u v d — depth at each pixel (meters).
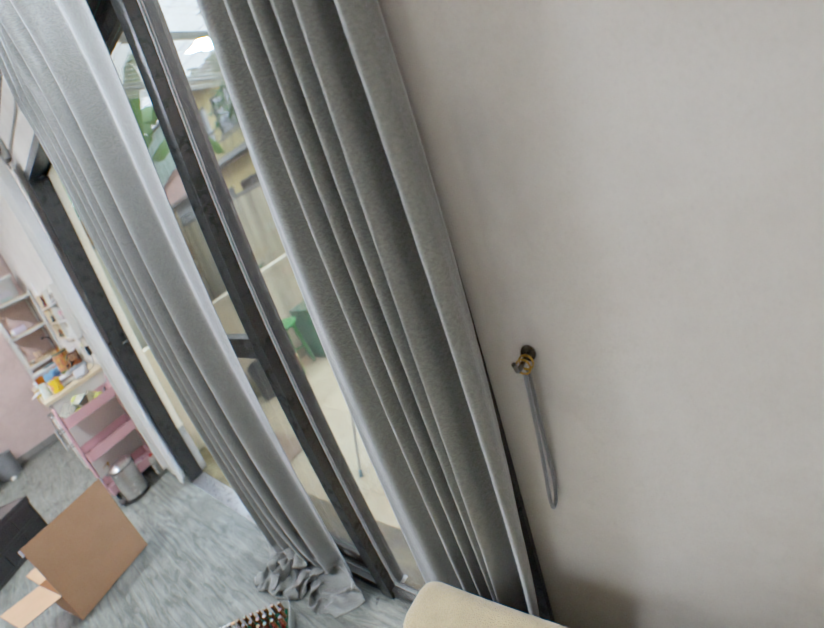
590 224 0.546
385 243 0.620
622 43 0.429
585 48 0.453
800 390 0.472
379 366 0.809
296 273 0.851
